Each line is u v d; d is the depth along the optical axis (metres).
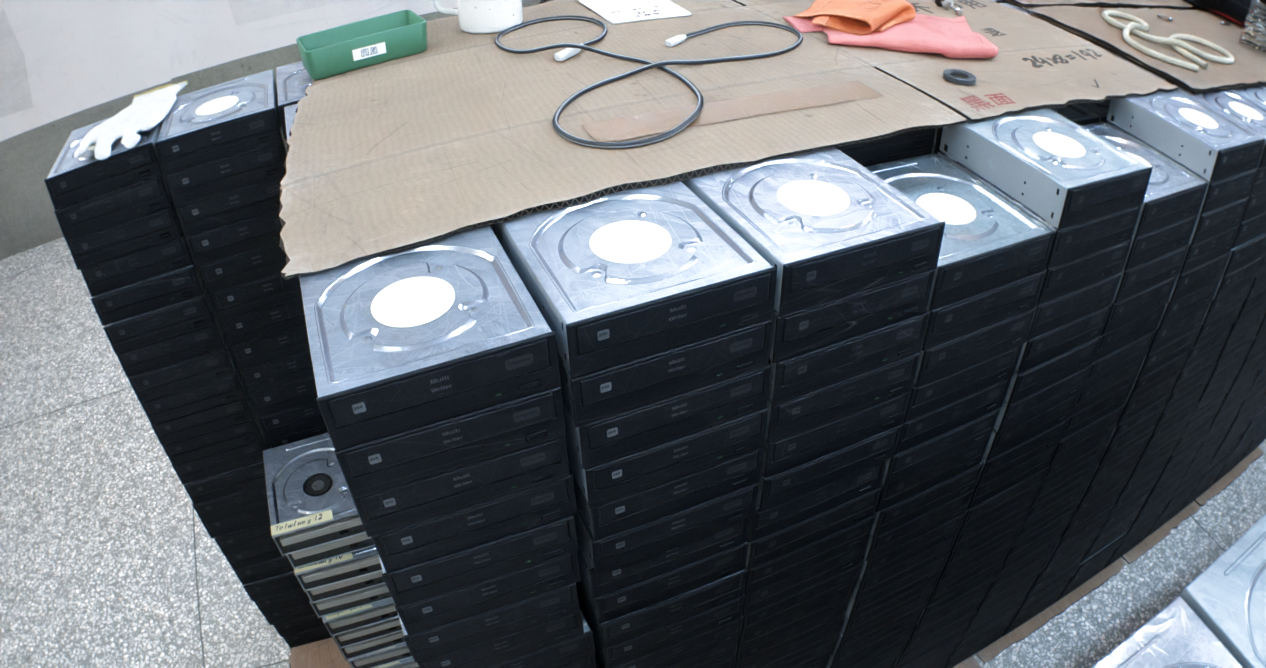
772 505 0.689
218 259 0.898
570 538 0.603
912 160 0.750
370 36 0.870
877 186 0.622
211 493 1.088
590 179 0.628
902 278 0.587
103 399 1.926
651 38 0.913
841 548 0.788
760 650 0.867
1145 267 0.752
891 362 0.640
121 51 2.441
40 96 2.374
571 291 0.523
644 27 0.952
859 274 0.565
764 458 0.655
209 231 0.873
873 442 0.697
